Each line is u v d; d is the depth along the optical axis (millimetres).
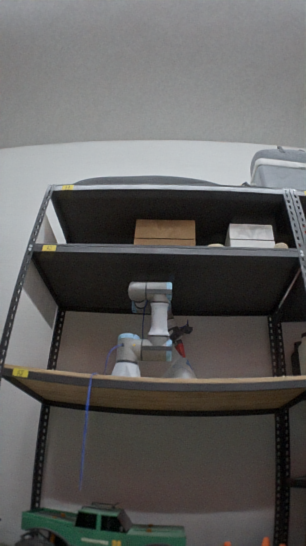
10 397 1630
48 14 1875
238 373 1694
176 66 2260
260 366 1709
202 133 2768
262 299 1750
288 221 1798
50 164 2721
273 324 1820
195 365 1732
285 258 1442
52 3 1802
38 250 1436
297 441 1452
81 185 1663
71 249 1433
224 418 1559
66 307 1905
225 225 1861
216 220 1832
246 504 1284
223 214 1790
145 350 1307
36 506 1265
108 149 2796
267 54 2093
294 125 2597
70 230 1959
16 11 1820
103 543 875
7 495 1304
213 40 2053
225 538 1182
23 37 2015
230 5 1802
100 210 1810
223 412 1542
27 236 2272
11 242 2247
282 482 1311
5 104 2522
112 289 1730
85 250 1428
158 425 1553
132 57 2208
